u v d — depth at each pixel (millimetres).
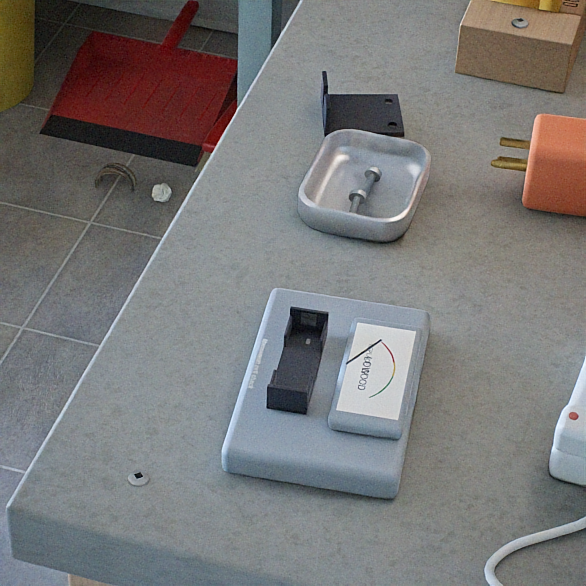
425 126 960
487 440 774
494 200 910
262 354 790
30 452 1984
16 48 2444
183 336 821
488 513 741
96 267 2240
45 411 2035
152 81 2568
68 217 2318
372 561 718
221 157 932
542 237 888
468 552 724
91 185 2374
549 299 850
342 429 751
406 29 1037
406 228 879
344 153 931
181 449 764
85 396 788
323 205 898
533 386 802
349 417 749
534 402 794
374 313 814
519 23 978
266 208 899
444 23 1043
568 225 896
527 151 945
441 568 717
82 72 2578
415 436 775
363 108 967
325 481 742
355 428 748
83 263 2245
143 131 2468
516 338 827
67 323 2155
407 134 954
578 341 827
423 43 1026
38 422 2021
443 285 856
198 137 2461
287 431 752
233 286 850
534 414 788
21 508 735
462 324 834
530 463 764
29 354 2109
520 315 840
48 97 2532
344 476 738
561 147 878
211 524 731
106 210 2332
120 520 731
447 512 740
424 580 711
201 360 809
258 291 848
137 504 738
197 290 847
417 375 784
